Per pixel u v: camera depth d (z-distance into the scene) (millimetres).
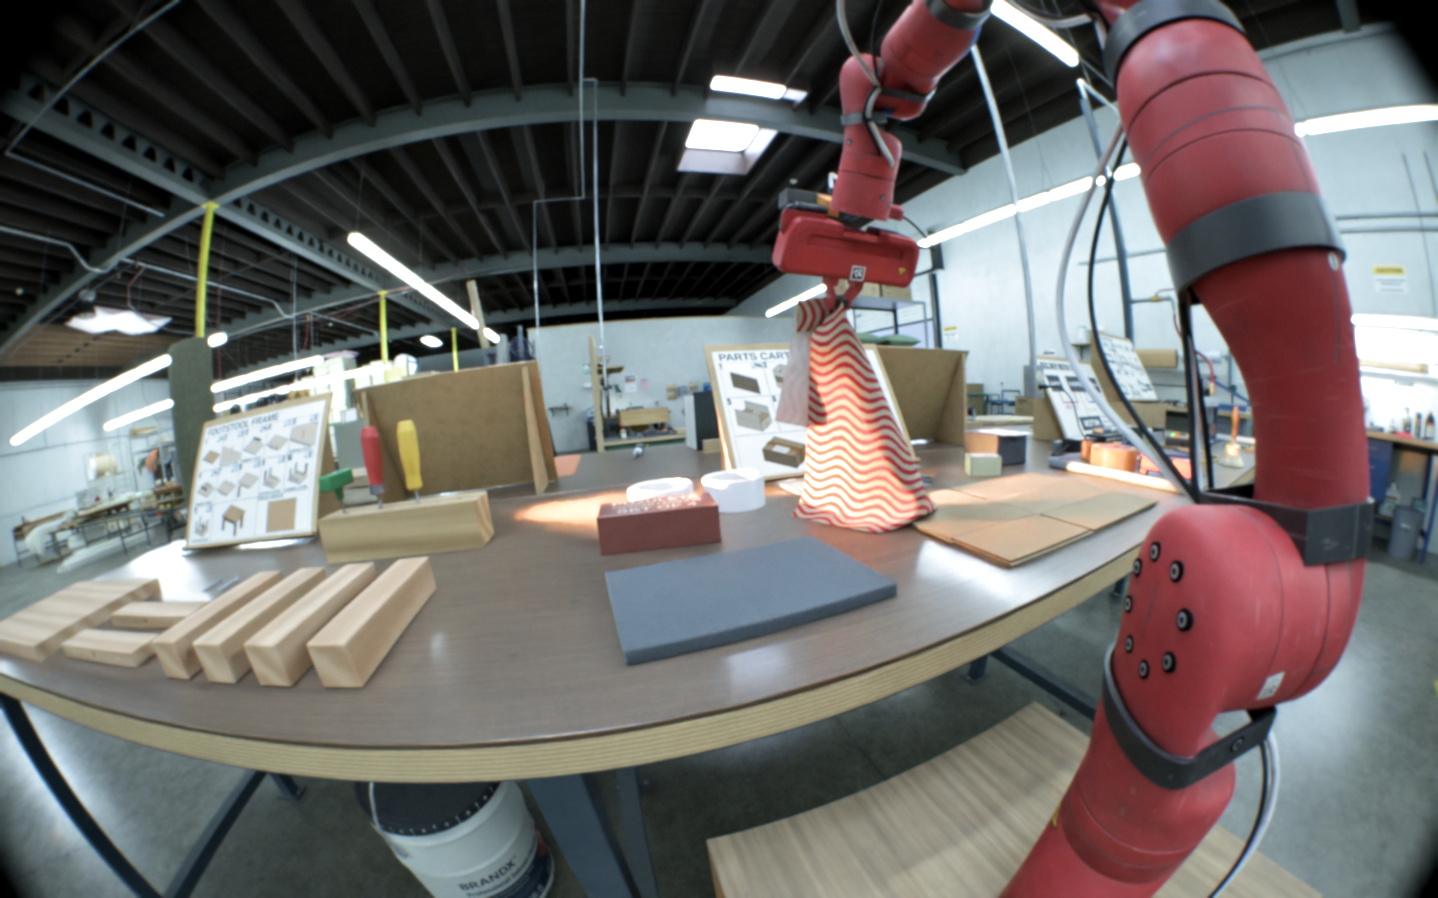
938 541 475
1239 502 103
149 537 3546
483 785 606
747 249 10263
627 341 10157
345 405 11720
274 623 242
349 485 921
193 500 551
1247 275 77
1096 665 1191
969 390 5787
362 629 259
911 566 417
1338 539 53
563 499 850
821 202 527
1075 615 1547
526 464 1013
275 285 5952
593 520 681
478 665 284
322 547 577
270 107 2037
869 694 272
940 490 678
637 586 396
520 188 6037
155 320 4378
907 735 1126
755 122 4224
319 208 4177
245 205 3104
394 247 6932
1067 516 478
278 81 1667
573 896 666
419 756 195
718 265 12325
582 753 223
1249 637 72
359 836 687
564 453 9706
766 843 297
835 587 364
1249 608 74
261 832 552
